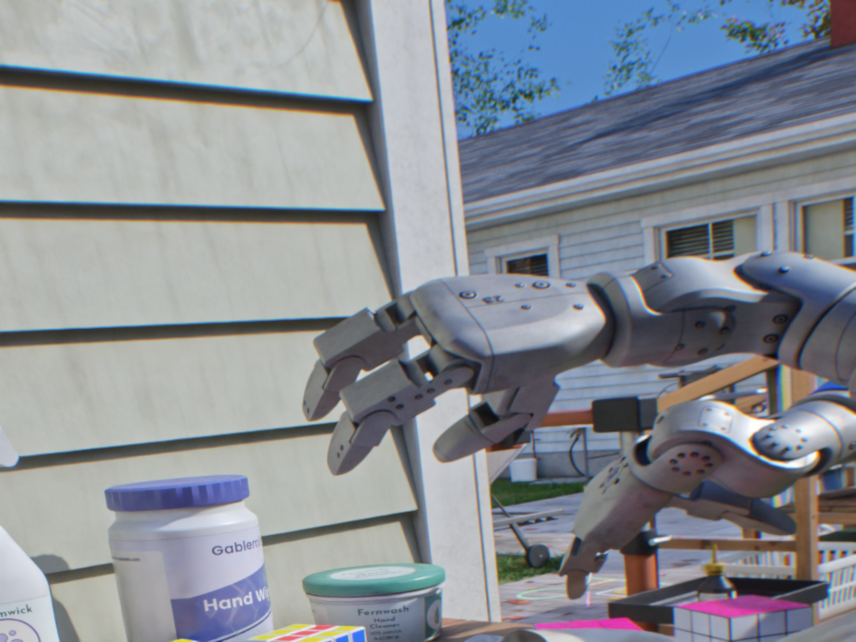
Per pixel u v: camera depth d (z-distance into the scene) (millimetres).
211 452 1047
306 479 1108
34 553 947
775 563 5446
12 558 778
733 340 619
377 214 1126
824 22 20375
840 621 650
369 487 1154
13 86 896
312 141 1063
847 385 599
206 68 981
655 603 1907
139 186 959
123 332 981
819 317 586
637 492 879
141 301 975
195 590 865
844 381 597
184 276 999
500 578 5775
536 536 7181
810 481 3500
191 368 1019
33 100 905
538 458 11314
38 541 949
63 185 919
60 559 961
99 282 952
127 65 938
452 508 1212
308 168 1060
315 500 1114
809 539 3547
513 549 6714
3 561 774
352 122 1091
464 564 1234
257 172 1028
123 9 936
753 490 842
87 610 990
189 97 988
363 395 606
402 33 1091
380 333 627
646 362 619
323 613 1004
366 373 1134
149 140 965
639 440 877
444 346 587
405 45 1095
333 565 1144
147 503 854
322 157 1070
